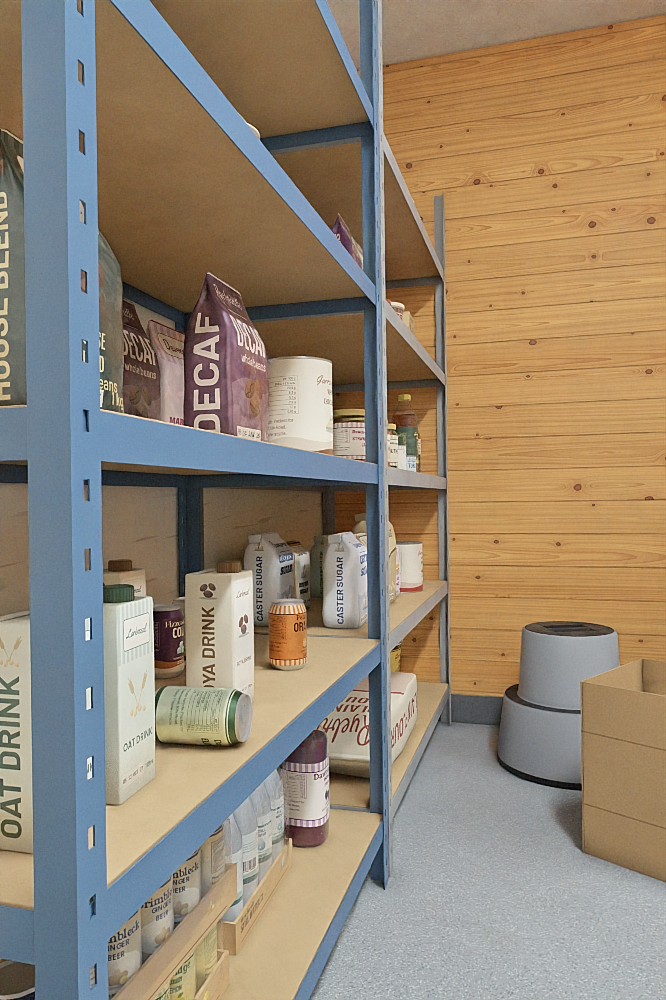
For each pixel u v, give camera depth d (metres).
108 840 0.625
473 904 1.418
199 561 1.621
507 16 2.374
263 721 0.956
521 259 2.503
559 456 2.472
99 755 0.536
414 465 2.234
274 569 1.668
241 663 1.003
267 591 1.671
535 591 2.495
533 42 2.488
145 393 1.123
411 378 2.550
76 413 0.515
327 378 1.362
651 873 1.510
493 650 2.535
